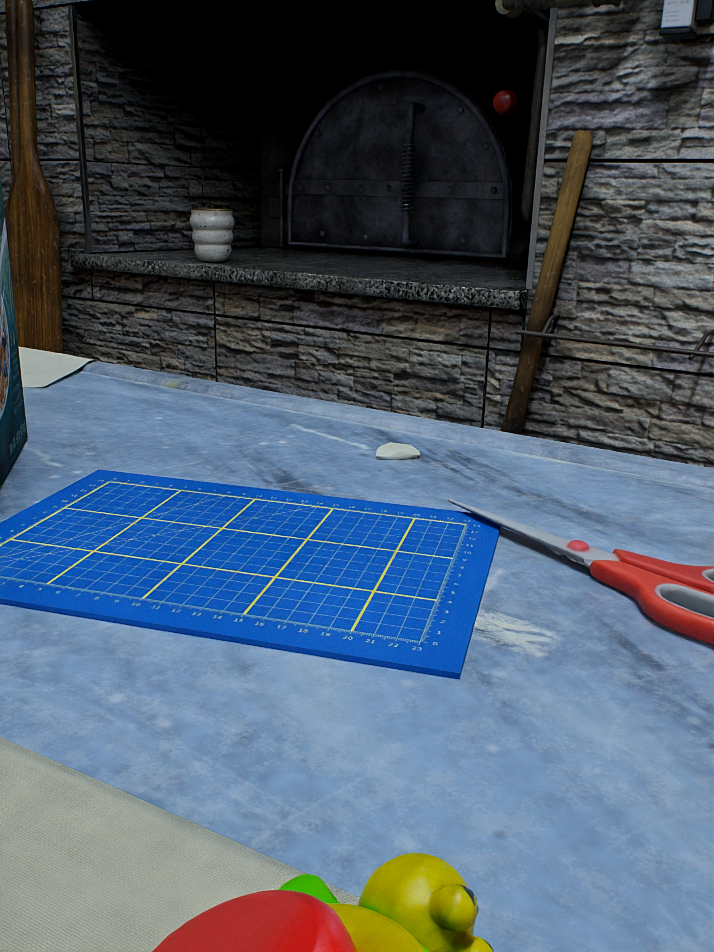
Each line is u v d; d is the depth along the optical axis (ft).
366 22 5.907
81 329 6.389
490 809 0.858
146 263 5.706
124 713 0.999
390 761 0.927
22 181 5.925
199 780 0.888
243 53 6.873
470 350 4.711
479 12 5.496
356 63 6.568
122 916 0.715
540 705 1.037
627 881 0.771
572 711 1.027
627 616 1.267
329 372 5.264
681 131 3.865
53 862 0.769
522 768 0.921
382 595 1.291
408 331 4.889
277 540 1.485
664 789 0.894
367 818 0.841
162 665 1.102
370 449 2.070
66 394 2.541
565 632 1.215
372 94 6.524
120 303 6.122
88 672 1.082
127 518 1.566
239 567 1.374
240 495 1.702
